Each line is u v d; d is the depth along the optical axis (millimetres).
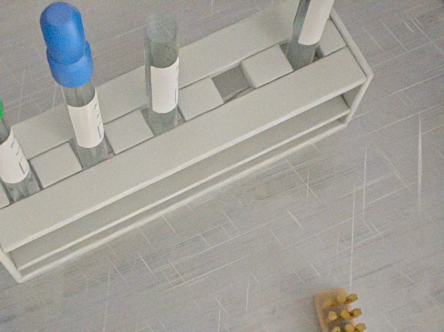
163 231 417
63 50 266
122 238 417
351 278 409
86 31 443
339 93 370
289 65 371
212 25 442
